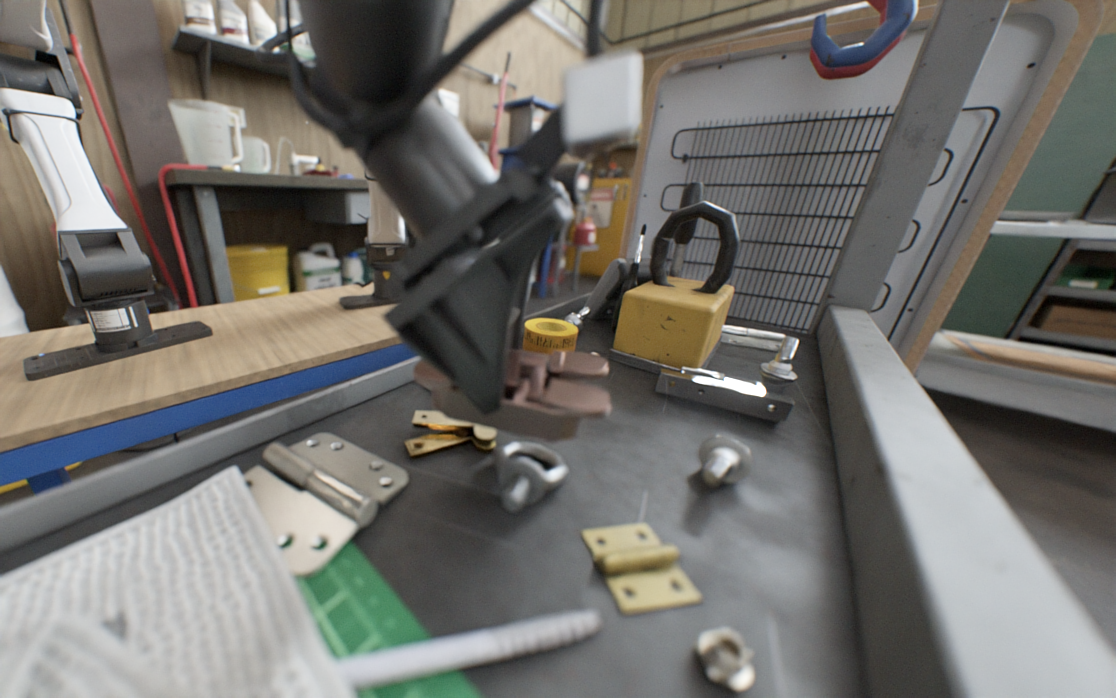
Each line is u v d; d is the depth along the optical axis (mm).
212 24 1370
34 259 1291
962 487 155
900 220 424
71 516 183
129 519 190
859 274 460
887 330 618
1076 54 419
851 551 171
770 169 647
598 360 221
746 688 125
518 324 241
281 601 141
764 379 339
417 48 122
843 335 359
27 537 172
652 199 801
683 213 379
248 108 1656
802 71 599
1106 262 2079
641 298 369
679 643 139
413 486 220
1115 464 1104
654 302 360
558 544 182
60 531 181
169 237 1552
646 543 181
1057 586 112
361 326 566
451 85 2471
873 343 337
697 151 725
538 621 140
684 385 312
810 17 2705
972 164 504
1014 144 469
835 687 124
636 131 3867
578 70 117
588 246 2985
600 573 167
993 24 346
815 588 159
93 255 385
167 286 1595
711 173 710
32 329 1335
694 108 708
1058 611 105
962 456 176
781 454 251
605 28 3993
